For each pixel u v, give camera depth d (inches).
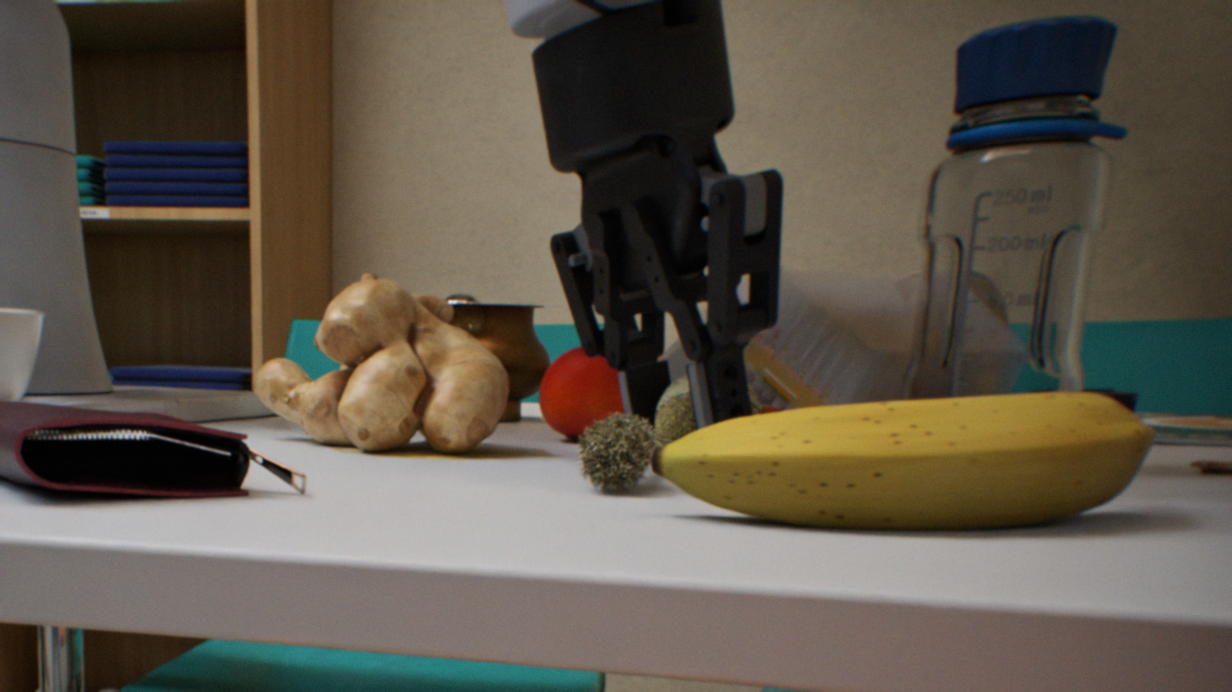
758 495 14.89
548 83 20.16
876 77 83.06
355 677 49.68
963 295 21.04
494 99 89.39
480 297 91.93
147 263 97.77
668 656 11.82
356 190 93.04
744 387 20.40
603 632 11.94
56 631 45.82
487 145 90.02
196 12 82.89
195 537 13.52
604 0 19.37
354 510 15.85
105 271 98.80
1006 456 14.45
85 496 16.67
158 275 97.70
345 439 24.62
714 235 19.00
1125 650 10.83
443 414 22.85
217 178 82.21
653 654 11.85
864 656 11.36
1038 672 11.02
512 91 88.98
